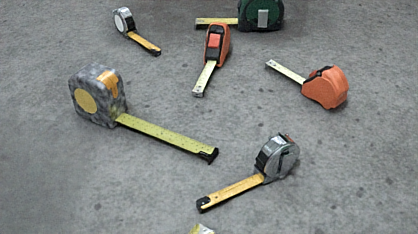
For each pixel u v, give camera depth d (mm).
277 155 488
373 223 460
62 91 678
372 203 483
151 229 469
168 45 778
